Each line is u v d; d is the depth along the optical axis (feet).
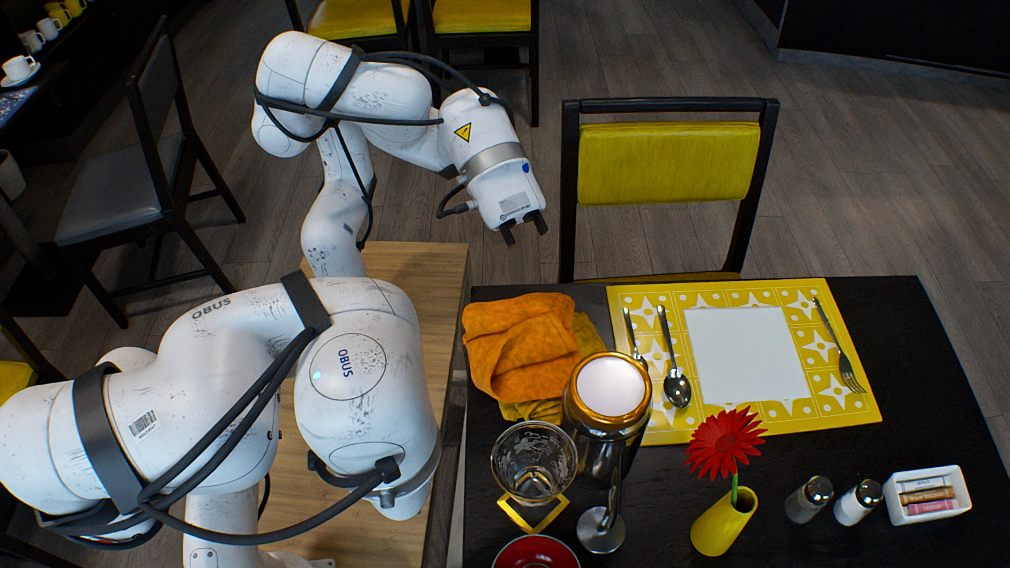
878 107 8.601
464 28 7.180
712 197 3.904
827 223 6.762
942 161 7.679
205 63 10.010
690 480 2.299
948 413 2.401
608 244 6.582
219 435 0.951
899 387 2.518
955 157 7.766
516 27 7.172
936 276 6.162
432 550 4.456
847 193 7.135
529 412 2.405
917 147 7.890
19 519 4.454
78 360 5.673
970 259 6.335
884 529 2.081
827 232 6.659
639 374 1.951
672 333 2.761
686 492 2.266
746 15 10.548
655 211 6.923
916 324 2.756
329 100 1.984
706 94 8.661
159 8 10.081
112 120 8.947
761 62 9.416
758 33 10.099
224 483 0.989
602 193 3.838
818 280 2.951
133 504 0.940
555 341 2.529
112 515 1.126
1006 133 8.337
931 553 1.983
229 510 1.790
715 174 3.780
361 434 0.977
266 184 7.475
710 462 1.597
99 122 8.778
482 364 2.495
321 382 0.985
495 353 2.455
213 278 5.785
